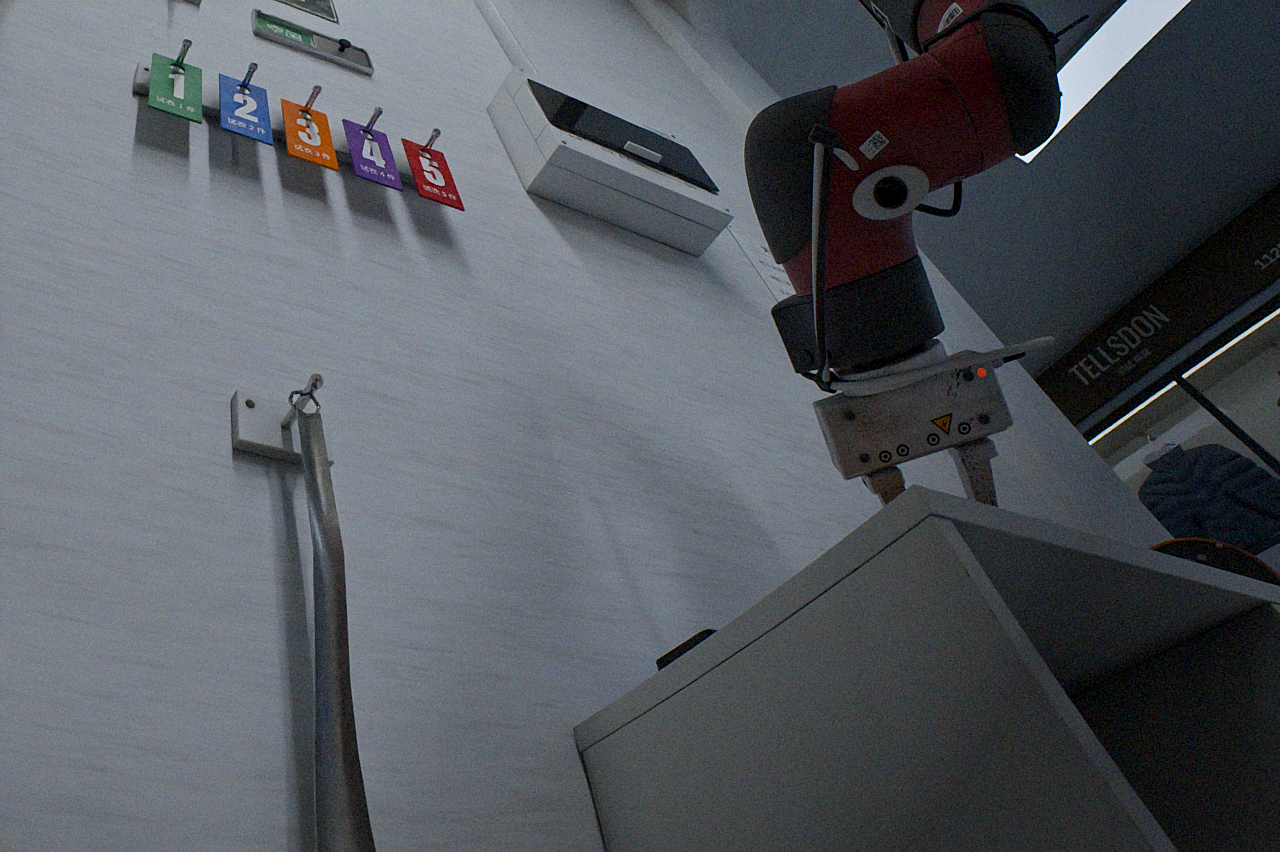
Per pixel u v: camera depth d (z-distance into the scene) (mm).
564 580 645
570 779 513
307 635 532
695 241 1187
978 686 322
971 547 390
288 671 508
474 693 541
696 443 852
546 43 1702
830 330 527
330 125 1060
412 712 515
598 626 621
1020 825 290
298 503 610
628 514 730
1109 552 413
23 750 419
